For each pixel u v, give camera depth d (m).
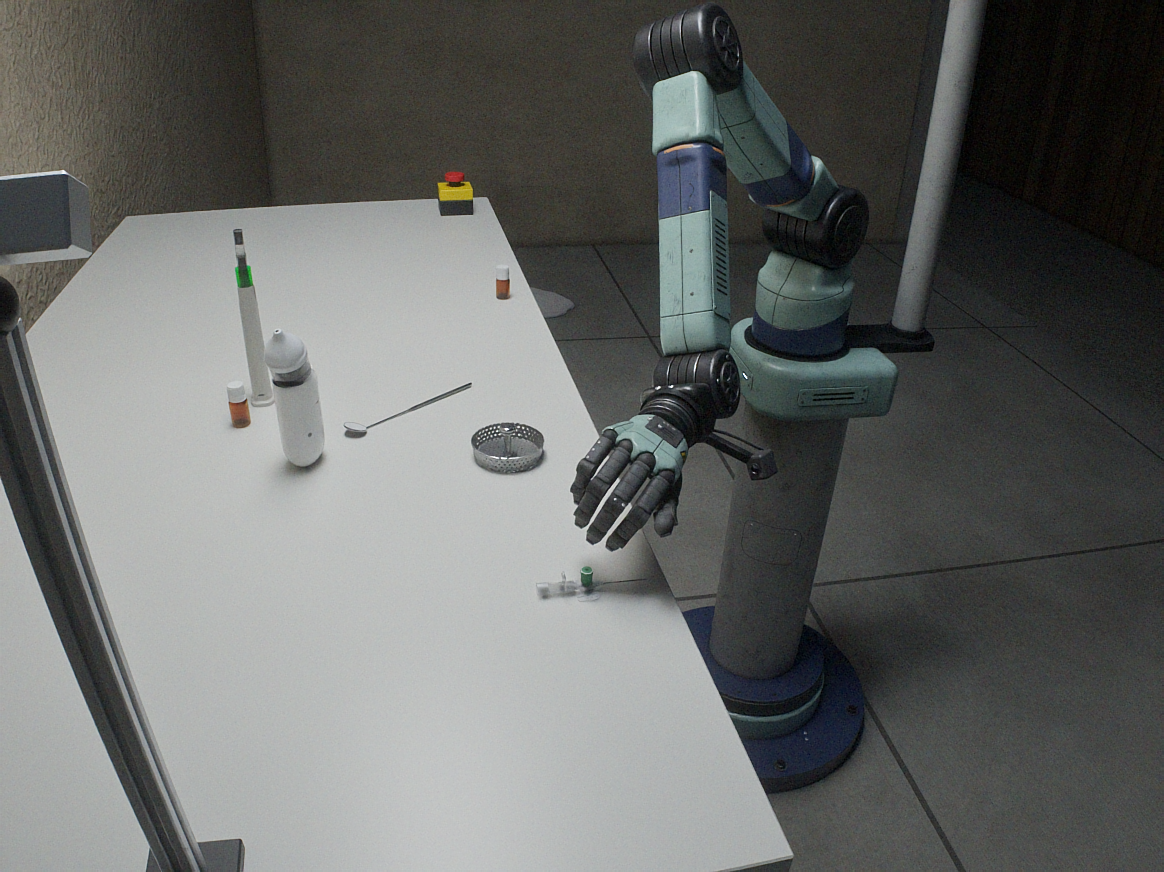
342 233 1.651
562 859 0.532
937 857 1.413
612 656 0.694
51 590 0.356
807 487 1.381
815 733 1.604
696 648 0.705
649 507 0.728
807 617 1.962
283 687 0.648
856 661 1.840
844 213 1.175
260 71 3.620
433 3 3.612
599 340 3.279
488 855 0.532
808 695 1.590
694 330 0.890
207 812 0.545
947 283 4.052
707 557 2.148
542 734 0.622
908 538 2.239
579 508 0.742
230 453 0.940
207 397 1.052
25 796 0.539
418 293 1.378
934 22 4.024
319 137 3.814
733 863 0.532
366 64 3.691
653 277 3.918
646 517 0.724
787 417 1.280
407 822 0.551
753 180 1.104
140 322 1.254
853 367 1.262
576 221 4.235
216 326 1.245
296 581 0.758
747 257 4.232
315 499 0.870
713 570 2.104
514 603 0.746
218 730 0.607
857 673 1.808
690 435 0.830
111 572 0.754
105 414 1.007
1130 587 2.070
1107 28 4.811
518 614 0.734
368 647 0.692
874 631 1.924
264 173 3.755
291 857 0.521
